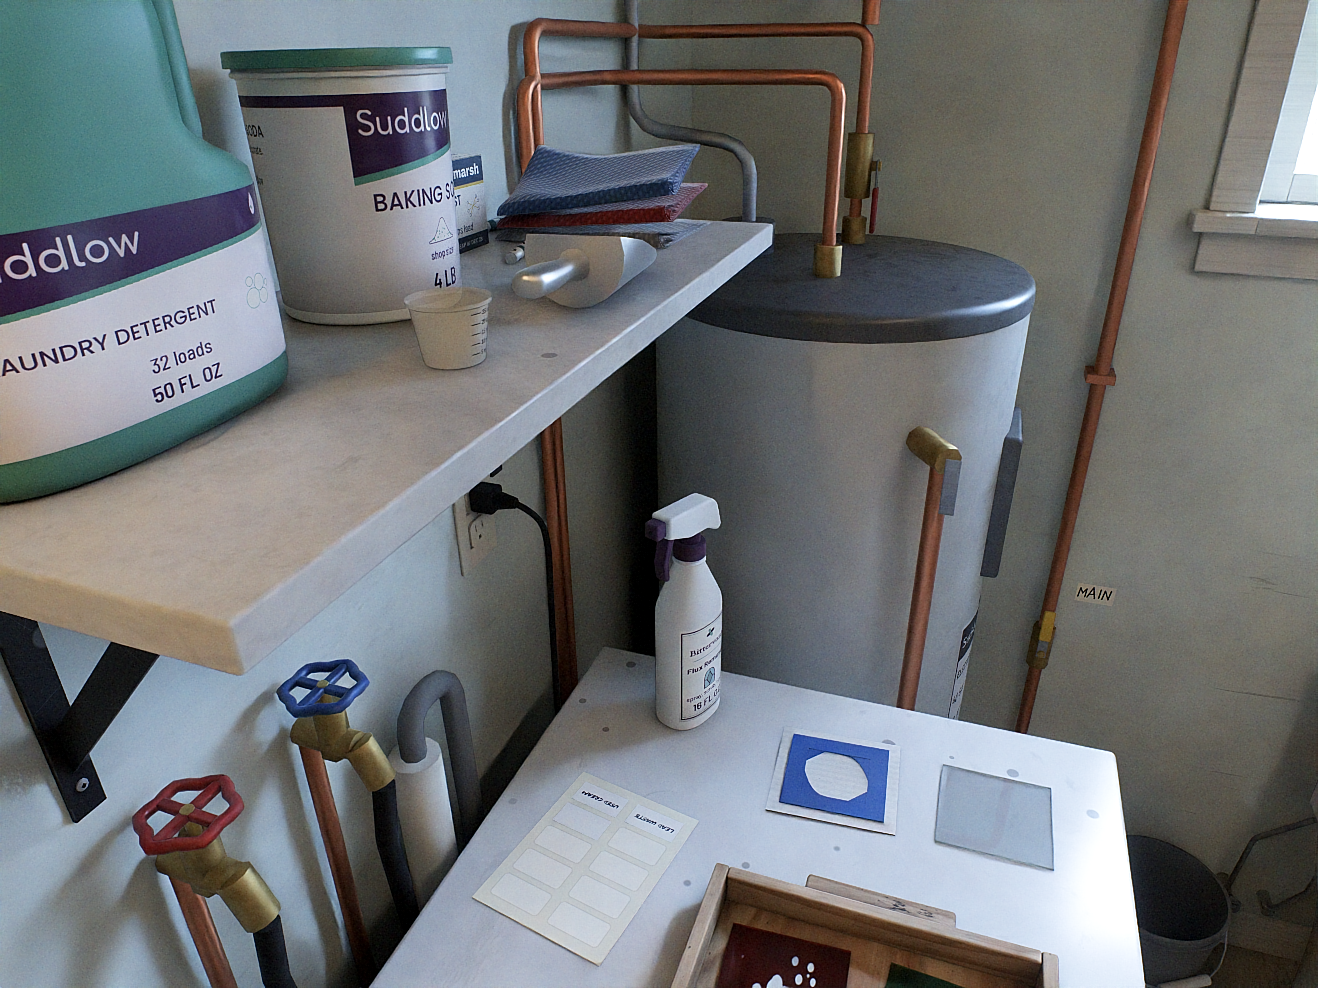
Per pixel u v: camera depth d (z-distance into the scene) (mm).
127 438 340
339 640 734
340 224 498
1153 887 1643
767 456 1004
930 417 966
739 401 996
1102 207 1238
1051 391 1369
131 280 330
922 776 873
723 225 816
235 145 559
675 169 740
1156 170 1197
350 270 510
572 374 450
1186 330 1268
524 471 1011
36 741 487
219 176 365
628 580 1409
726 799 849
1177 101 1155
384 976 687
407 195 506
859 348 922
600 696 988
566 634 1136
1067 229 1265
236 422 391
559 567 1088
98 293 319
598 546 1264
